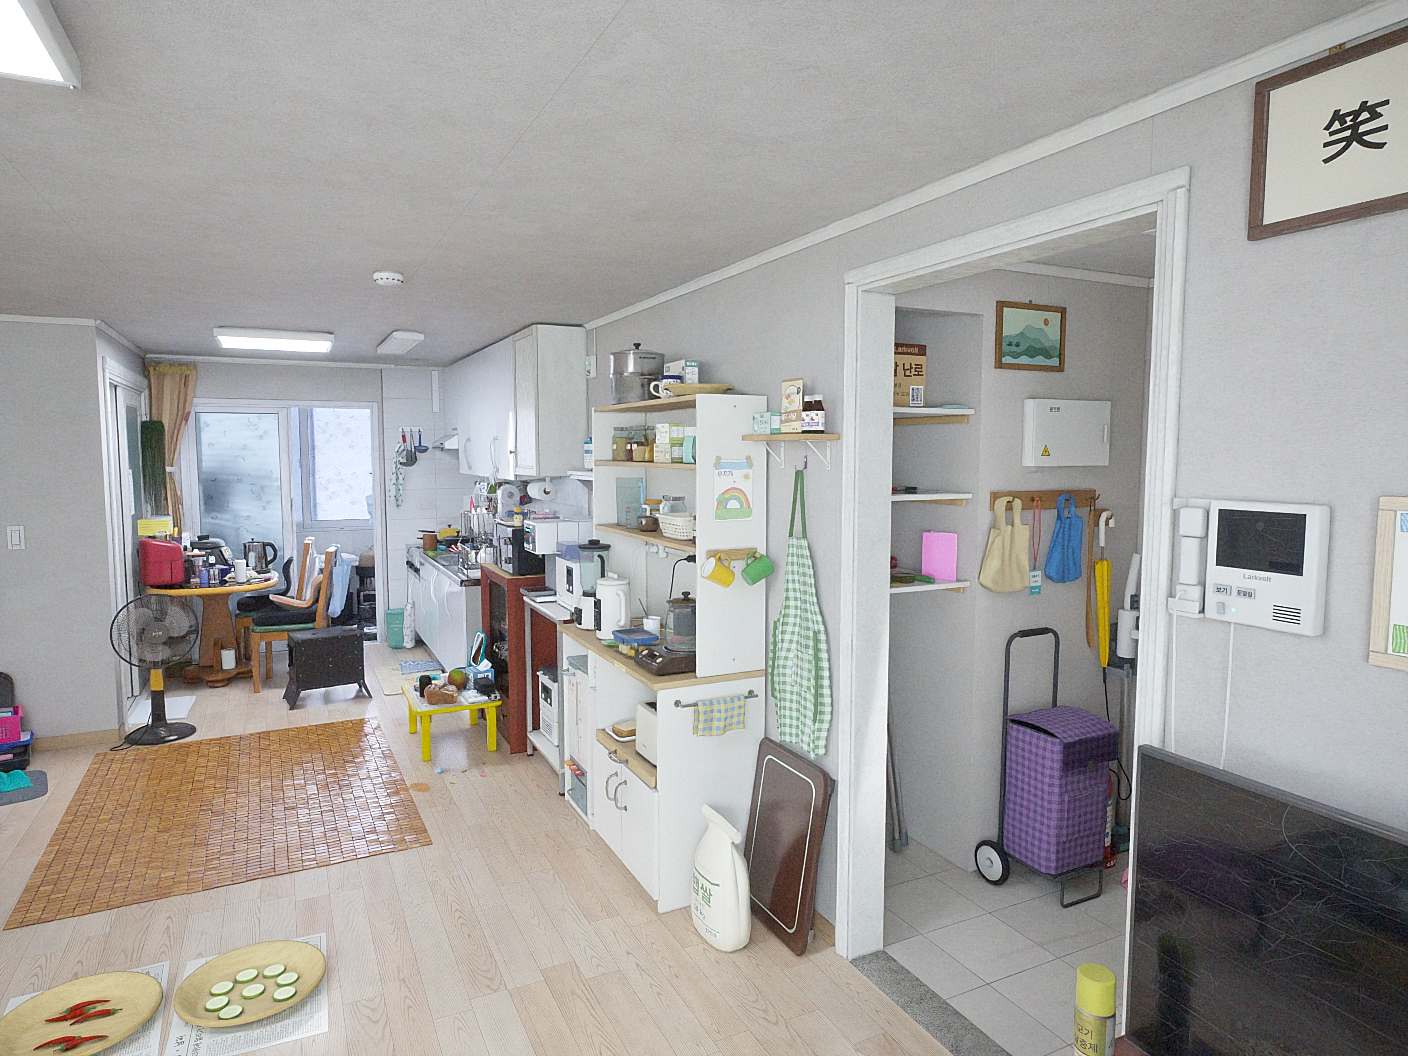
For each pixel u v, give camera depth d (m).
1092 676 3.522
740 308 3.214
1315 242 1.442
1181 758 1.483
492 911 3.015
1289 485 1.493
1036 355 3.237
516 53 1.504
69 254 3.060
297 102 1.718
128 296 3.901
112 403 5.429
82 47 1.483
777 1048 2.326
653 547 3.826
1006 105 1.730
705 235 2.781
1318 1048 1.292
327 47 1.482
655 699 3.291
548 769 4.354
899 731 3.633
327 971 2.668
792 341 2.901
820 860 2.864
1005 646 3.291
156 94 1.679
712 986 2.595
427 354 6.273
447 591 5.526
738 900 2.748
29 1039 2.350
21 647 4.552
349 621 8.094
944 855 3.411
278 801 3.943
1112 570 3.527
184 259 3.139
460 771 4.326
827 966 2.696
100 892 3.131
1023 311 3.191
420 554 6.430
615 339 4.395
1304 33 1.419
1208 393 1.616
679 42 1.463
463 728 4.993
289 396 6.743
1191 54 1.506
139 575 5.565
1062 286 3.282
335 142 1.941
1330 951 1.272
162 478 6.331
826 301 2.715
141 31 1.426
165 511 6.341
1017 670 3.329
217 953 2.763
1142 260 3.143
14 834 3.615
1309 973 1.300
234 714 5.253
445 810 3.858
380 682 5.935
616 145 1.959
